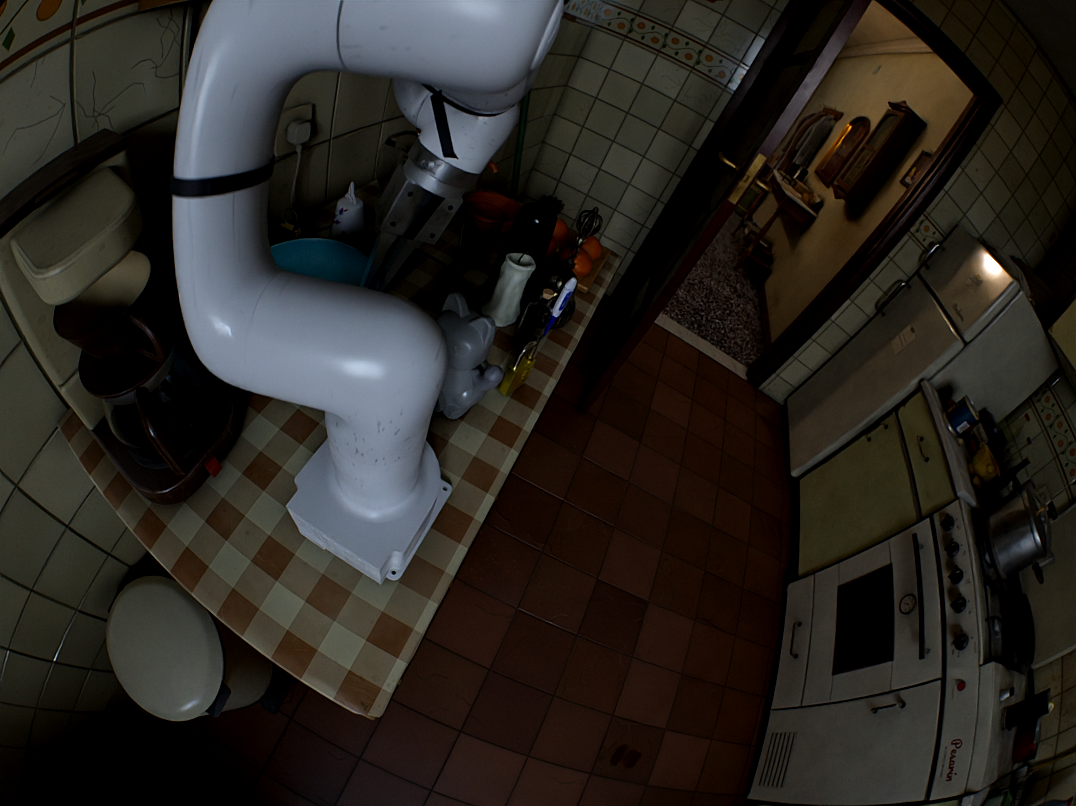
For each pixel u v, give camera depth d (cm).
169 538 30.5
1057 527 60.4
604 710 99.8
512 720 91.2
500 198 81.0
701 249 102.2
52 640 24.7
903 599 84.4
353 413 22.7
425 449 40.7
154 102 23.5
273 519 37.2
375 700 30.9
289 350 19.8
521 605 112.6
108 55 12.9
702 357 215.9
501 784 78.5
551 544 127.4
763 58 110.5
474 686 94.1
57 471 29.1
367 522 34.4
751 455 185.2
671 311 231.7
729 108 131.1
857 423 145.6
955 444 95.2
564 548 128.0
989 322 90.8
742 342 243.4
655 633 119.7
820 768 70.0
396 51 12.2
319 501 33.7
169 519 31.5
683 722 102.7
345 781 65.7
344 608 35.2
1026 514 56.3
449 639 99.9
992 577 67.1
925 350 118.5
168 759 45.1
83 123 15.6
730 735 102.6
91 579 37.9
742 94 124.8
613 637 115.0
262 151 16.1
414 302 62.0
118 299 23.2
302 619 32.8
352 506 34.3
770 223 271.0
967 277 101.8
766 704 112.7
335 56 12.2
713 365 215.5
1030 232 88.7
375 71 13.7
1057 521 61.4
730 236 358.8
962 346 101.6
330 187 67.7
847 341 177.8
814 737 81.0
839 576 116.5
